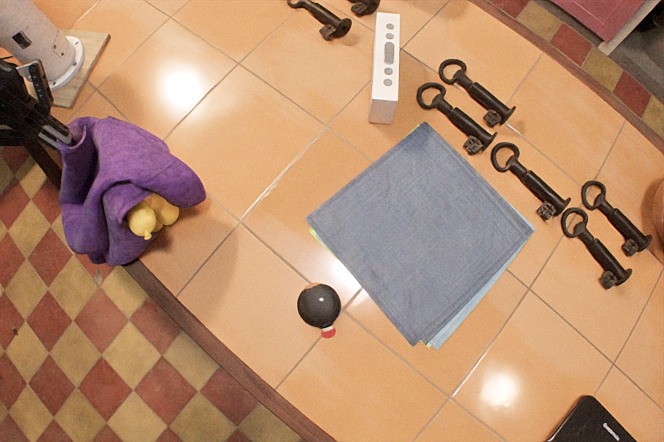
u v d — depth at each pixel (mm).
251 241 567
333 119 604
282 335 538
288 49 635
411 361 524
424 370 520
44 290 1450
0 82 336
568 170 574
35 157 614
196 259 564
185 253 567
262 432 1315
